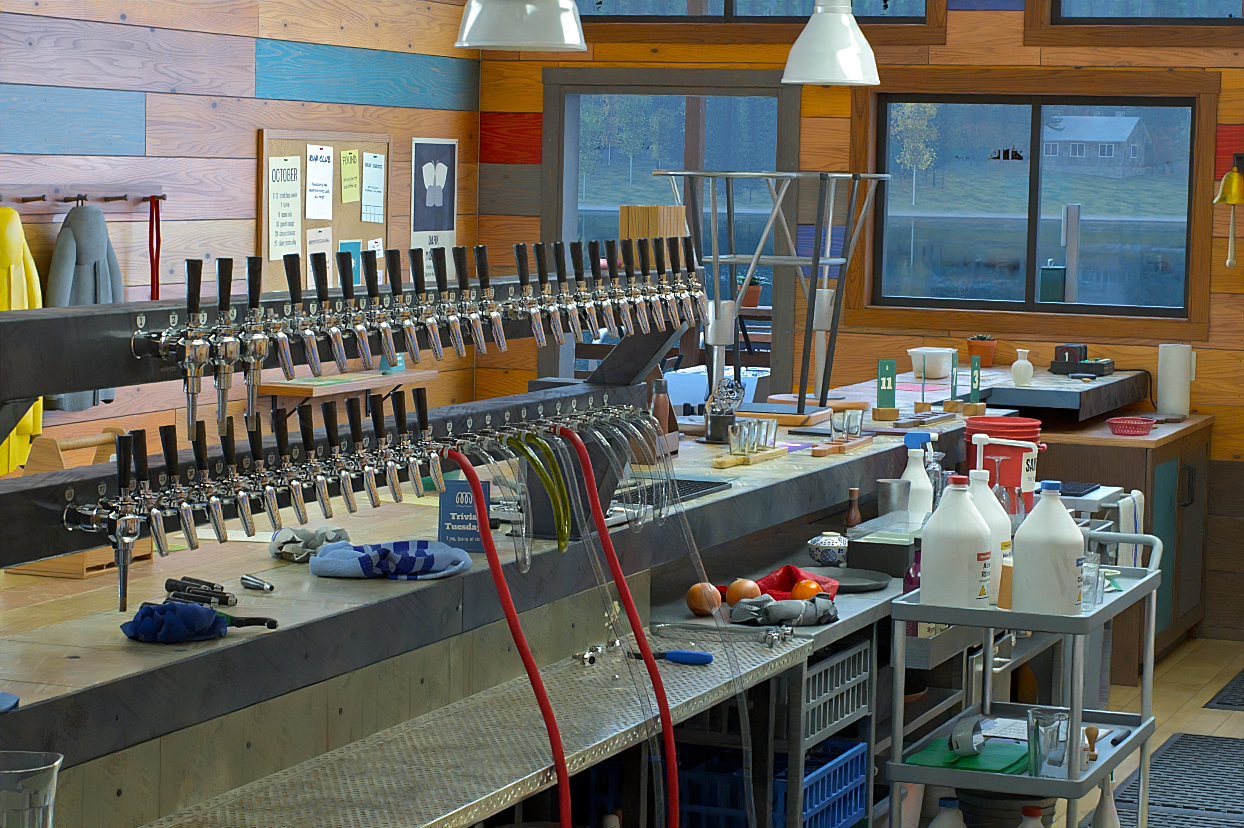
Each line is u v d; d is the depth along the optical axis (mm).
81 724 4242
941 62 11889
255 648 4730
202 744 4573
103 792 4301
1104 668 9523
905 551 7252
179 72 10222
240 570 5508
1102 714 7161
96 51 9706
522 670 5770
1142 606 10500
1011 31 11777
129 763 4367
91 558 5365
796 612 6470
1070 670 8887
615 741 5201
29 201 9292
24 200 9294
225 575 5439
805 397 8844
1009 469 8647
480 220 12666
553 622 5909
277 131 10873
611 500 6153
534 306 5005
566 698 5536
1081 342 11763
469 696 5533
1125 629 10524
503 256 12639
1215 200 11362
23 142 9327
